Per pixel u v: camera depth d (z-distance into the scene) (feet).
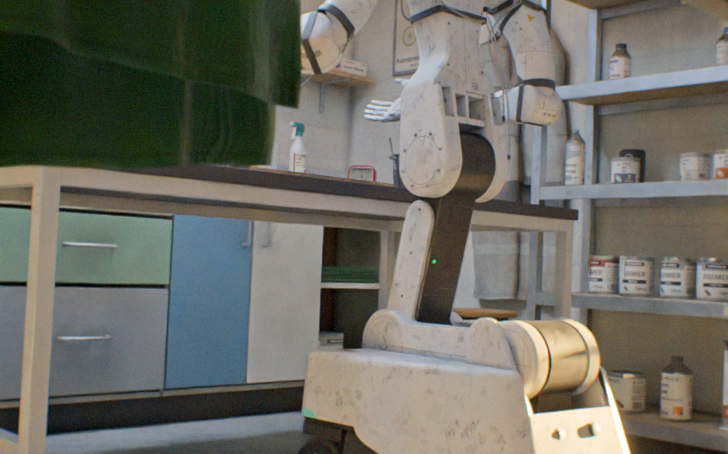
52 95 1.803
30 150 1.779
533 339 5.953
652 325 10.863
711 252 10.400
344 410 6.415
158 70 1.829
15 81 1.779
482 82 7.081
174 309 10.443
